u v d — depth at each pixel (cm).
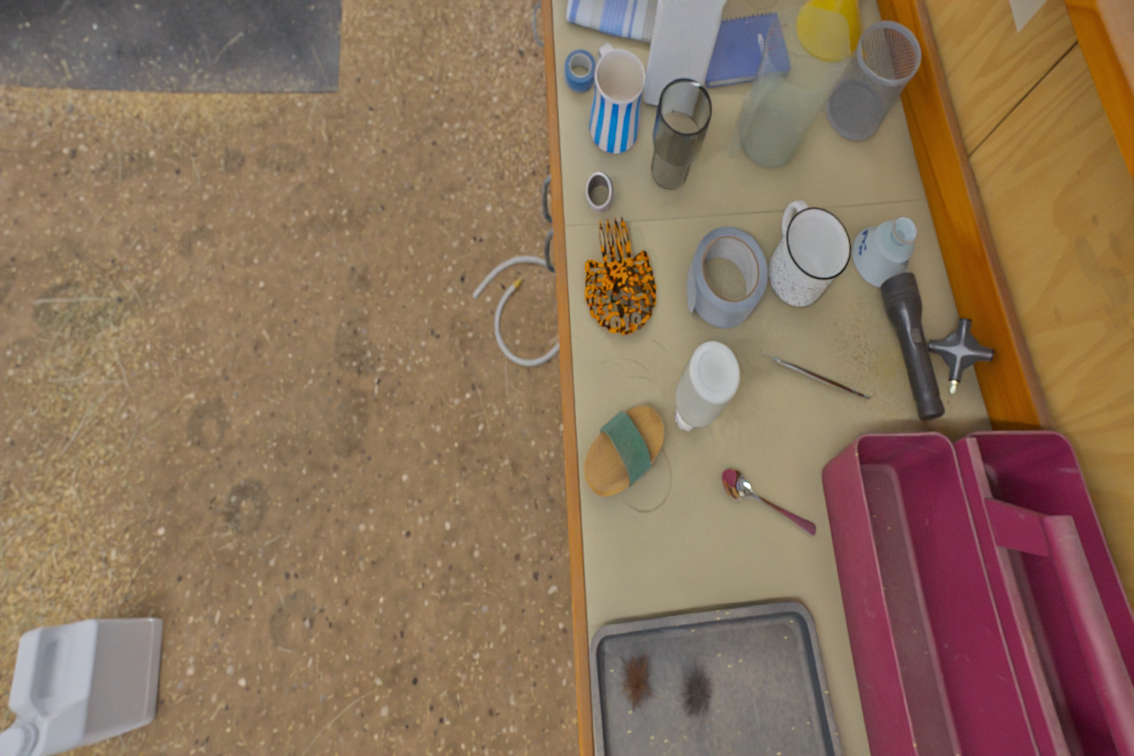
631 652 68.3
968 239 80.0
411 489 158.8
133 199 183.3
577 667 68.2
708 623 68.6
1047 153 70.8
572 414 77.1
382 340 171.4
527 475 160.4
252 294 174.9
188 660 146.0
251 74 198.3
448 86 199.4
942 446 67.1
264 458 160.6
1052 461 68.3
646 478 74.7
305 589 150.9
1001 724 61.0
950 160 82.9
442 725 142.4
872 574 63.0
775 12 98.2
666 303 82.2
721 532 72.9
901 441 68.0
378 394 166.5
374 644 147.4
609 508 73.5
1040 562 70.0
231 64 199.2
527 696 144.5
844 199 87.7
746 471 75.3
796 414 77.7
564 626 149.3
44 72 195.3
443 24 207.1
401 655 146.8
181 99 194.9
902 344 78.8
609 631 67.0
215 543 153.9
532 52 204.5
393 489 158.7
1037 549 56.3
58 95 193.6
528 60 203.5
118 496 157.2
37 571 152.0
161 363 168.1
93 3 204.1
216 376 167.2
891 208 87.4
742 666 68.1
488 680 145.4
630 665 67.2
